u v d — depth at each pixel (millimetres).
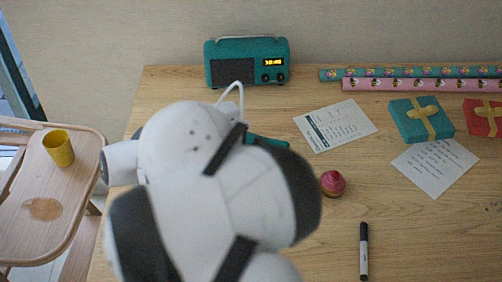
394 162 1245
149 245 391
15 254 986
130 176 830
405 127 1213
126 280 394
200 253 401
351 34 1520
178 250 396
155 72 1471
